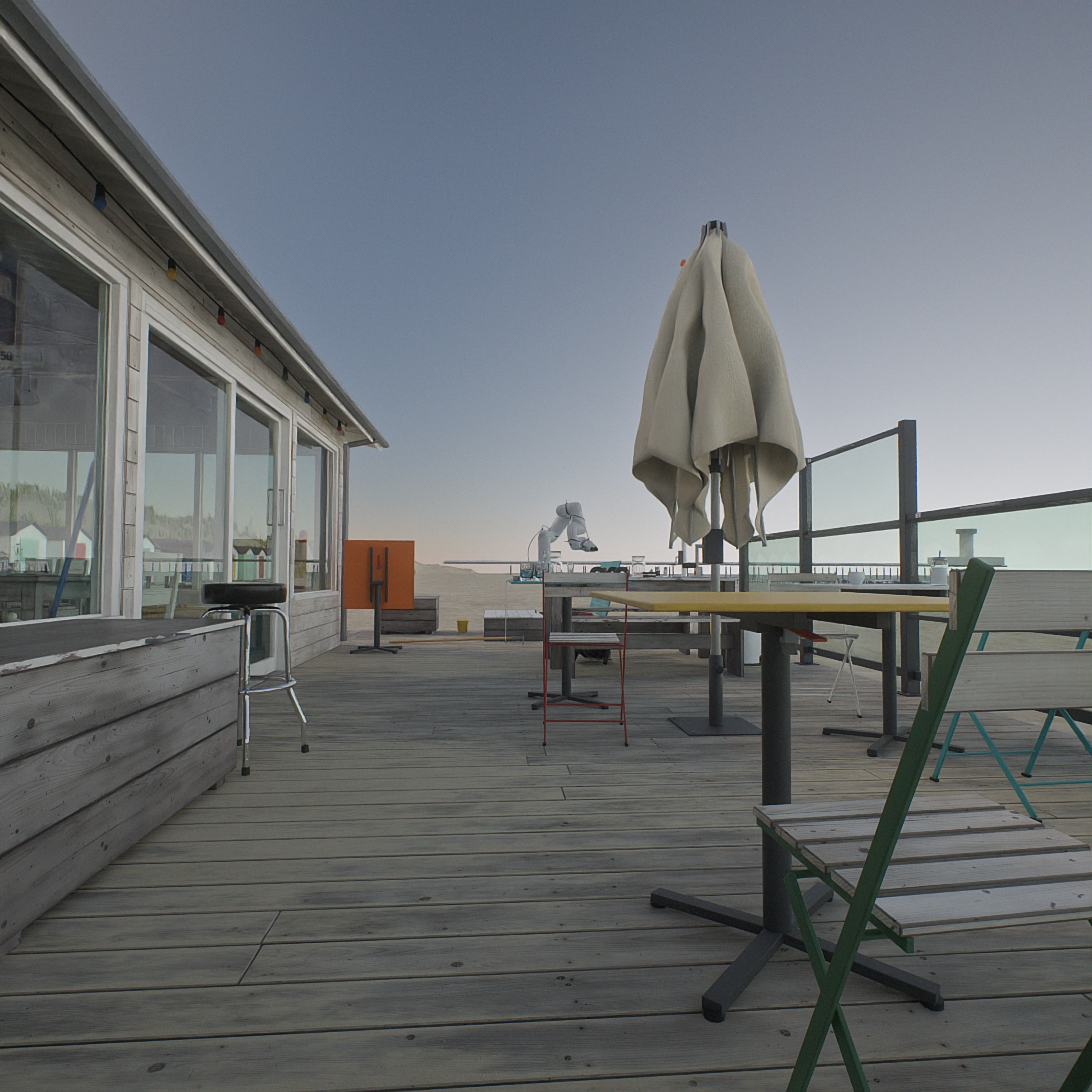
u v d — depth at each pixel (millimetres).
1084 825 2158
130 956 1396
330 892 1680
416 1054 1117
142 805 1901
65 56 1900
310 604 6126
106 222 2867
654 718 3720
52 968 1353
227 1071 1077
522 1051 1126
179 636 1984
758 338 3356
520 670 5522
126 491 3040
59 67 1928
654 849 1952
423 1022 1196
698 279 3487
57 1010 1223
